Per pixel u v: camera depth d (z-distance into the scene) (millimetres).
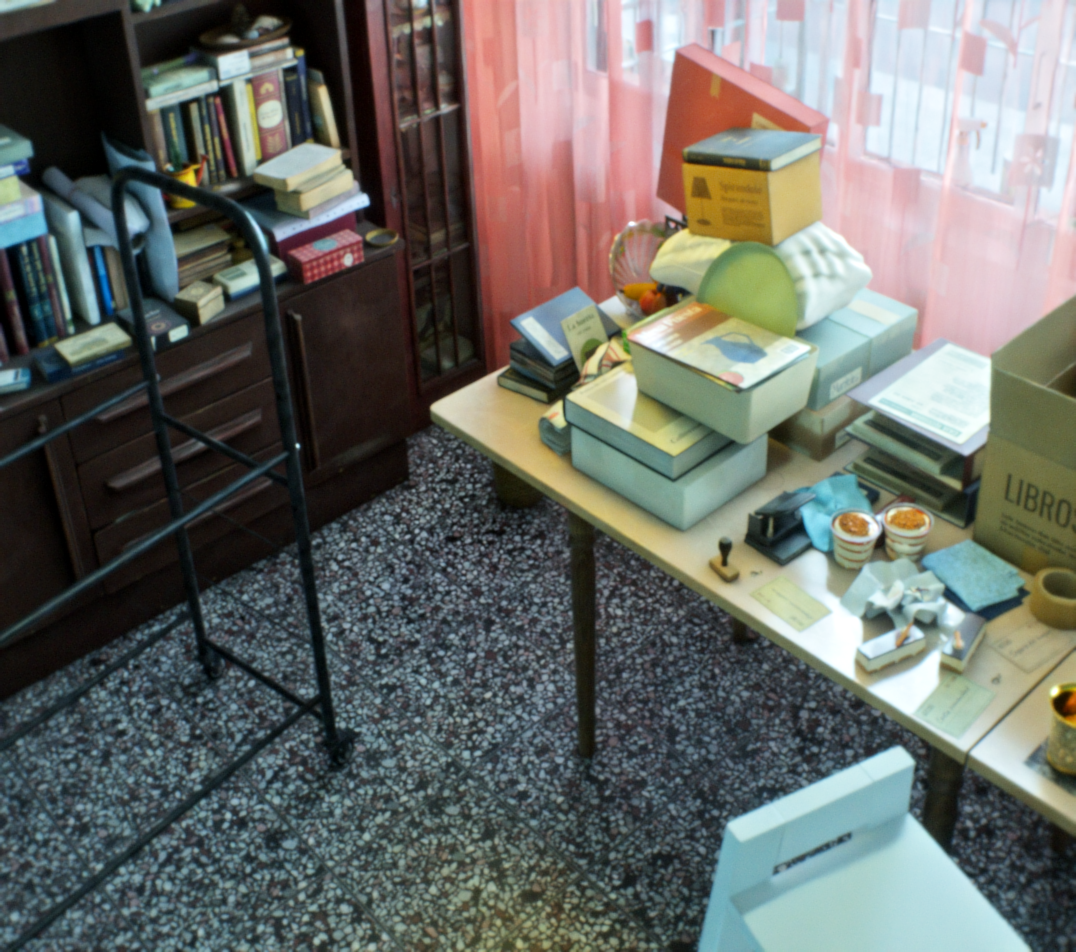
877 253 3003
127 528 3495
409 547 3915
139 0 3247
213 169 3624
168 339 3362
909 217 2964
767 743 3227
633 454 2634
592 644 3046
